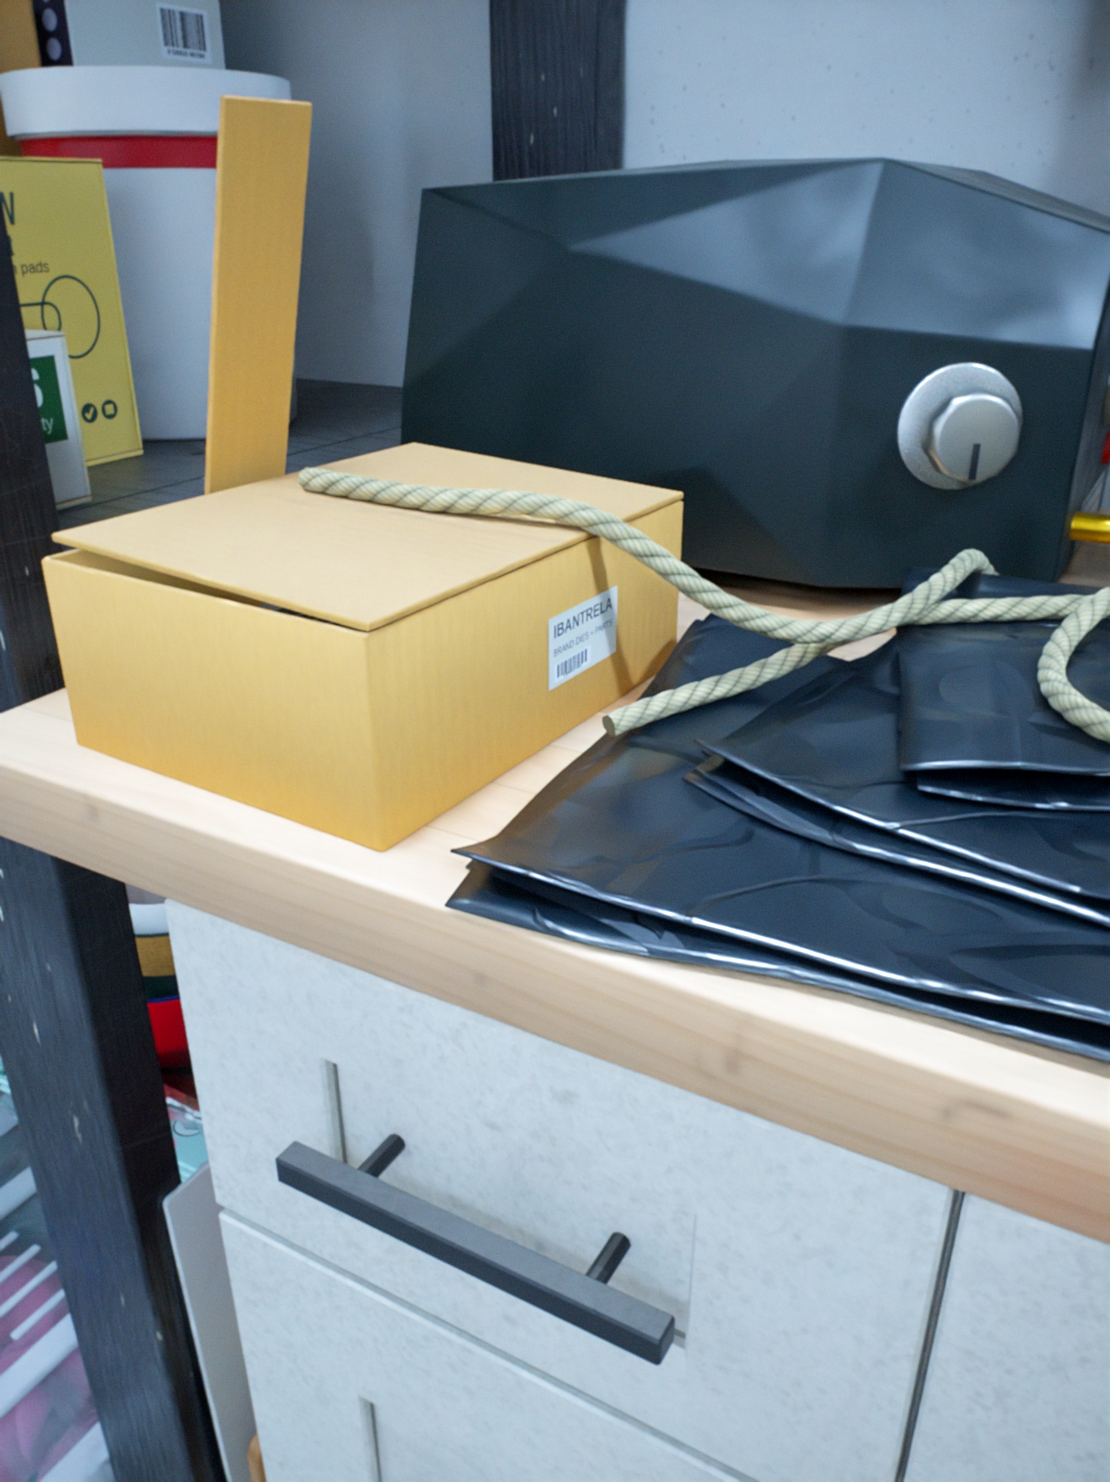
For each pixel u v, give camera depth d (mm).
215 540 408
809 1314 361
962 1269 325
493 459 537
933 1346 343
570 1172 403
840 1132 303
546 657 431
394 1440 534
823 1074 299
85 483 623
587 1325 373
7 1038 630
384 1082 424
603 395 593
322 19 953
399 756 368
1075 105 722
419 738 375
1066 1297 311
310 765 376
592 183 597
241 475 485
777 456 559
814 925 323
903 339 528
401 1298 482
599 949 325
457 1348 467
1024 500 557
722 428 564
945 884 349
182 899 410
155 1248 658
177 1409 707
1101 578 649
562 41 807
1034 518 560
